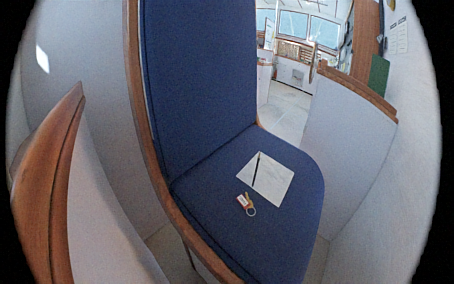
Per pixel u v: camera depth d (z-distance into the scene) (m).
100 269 0.079
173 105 0.357
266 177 0.470
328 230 0.747
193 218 0.354
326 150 0.663
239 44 0.506
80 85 0.207
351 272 0.310
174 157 0.396
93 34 0.251
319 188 0.484
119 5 0.281
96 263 0.078
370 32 0.462
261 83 2.440
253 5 0.515
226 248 0.292
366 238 0.328
